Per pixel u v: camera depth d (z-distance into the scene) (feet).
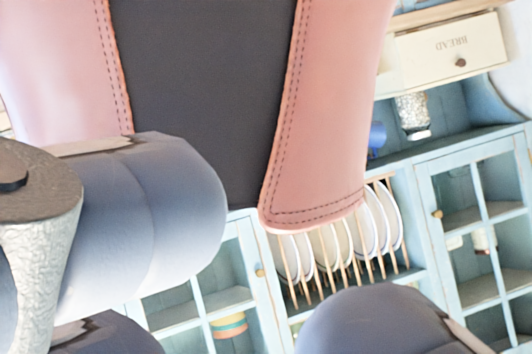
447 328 0.230
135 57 0.675
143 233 0.199
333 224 7.980
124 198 0.197
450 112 8.941
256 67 0.691
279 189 0.697
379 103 8.688
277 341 7.417
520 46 8.216
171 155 0.217
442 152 7.916
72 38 0.672
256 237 7.357
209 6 0.676
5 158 0.184
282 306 7.431
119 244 0.193
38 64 0.690
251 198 0.696
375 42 0.752
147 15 0.670
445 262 7.925
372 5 0.734
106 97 0.679
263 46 0.691
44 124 0.707
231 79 0.686
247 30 0.685
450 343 0.223
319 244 8.087
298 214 0.706
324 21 0.704
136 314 7.036
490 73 8.727
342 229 7.840
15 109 0.730
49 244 0.172
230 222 7.288
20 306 0.175
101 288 0.193
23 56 0.695
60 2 0.666
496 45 8.077
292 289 7.695
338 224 7.883
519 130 8.172
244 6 0.682
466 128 9.001
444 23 7.958
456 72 7.945
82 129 0.691
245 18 0.684
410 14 7.070
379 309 0.233
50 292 0.182
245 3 0.682
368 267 7.931
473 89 8.825
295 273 7.753
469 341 0.229
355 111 0.741
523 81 8.307
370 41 0.744
